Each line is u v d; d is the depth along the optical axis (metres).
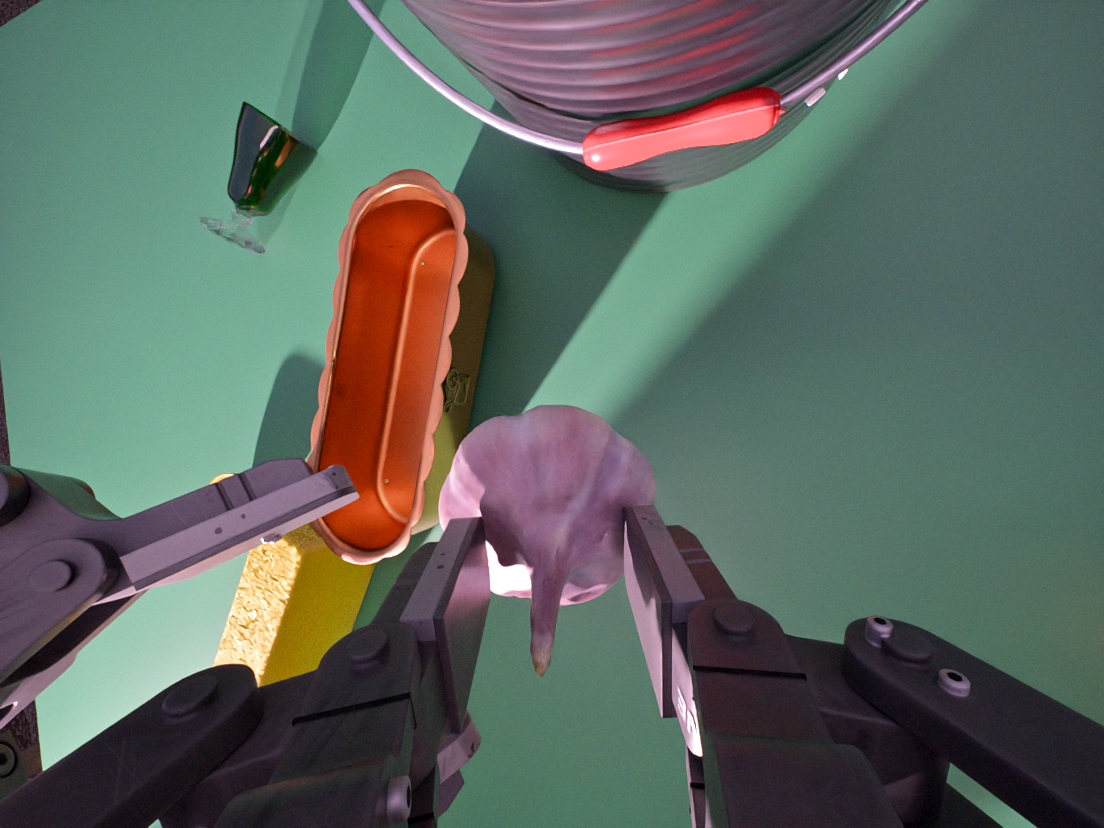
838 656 0.058
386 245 0.366
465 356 0.354
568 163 0.328
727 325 0.336
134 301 0.524
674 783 0.357
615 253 0.359
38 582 0.069
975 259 0.291
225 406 0.487
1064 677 0.284
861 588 0.315
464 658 0.075
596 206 0.363
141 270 0.520
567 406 0.113
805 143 0.318
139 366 0.525
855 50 0.189
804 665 0.057
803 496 0.324
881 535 0.311
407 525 0.326
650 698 0.360
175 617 0.518
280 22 0.451
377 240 0.356
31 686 0.080
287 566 0.335
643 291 0.354
